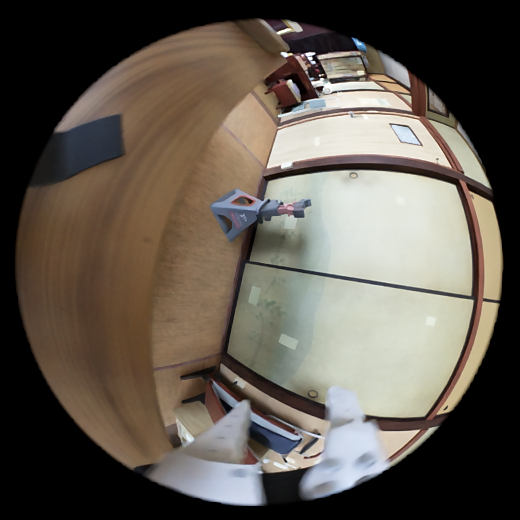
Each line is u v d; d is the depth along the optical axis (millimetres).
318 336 677
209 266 869
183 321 741
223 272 971
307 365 661
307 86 791
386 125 492
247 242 1139
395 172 538
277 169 1078
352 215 720
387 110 426
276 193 1102
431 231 388
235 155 874
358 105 637
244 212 799
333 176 826
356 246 684
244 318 992
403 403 216
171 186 50
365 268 635
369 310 553
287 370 718
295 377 675
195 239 762
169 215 53
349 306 621
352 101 676
